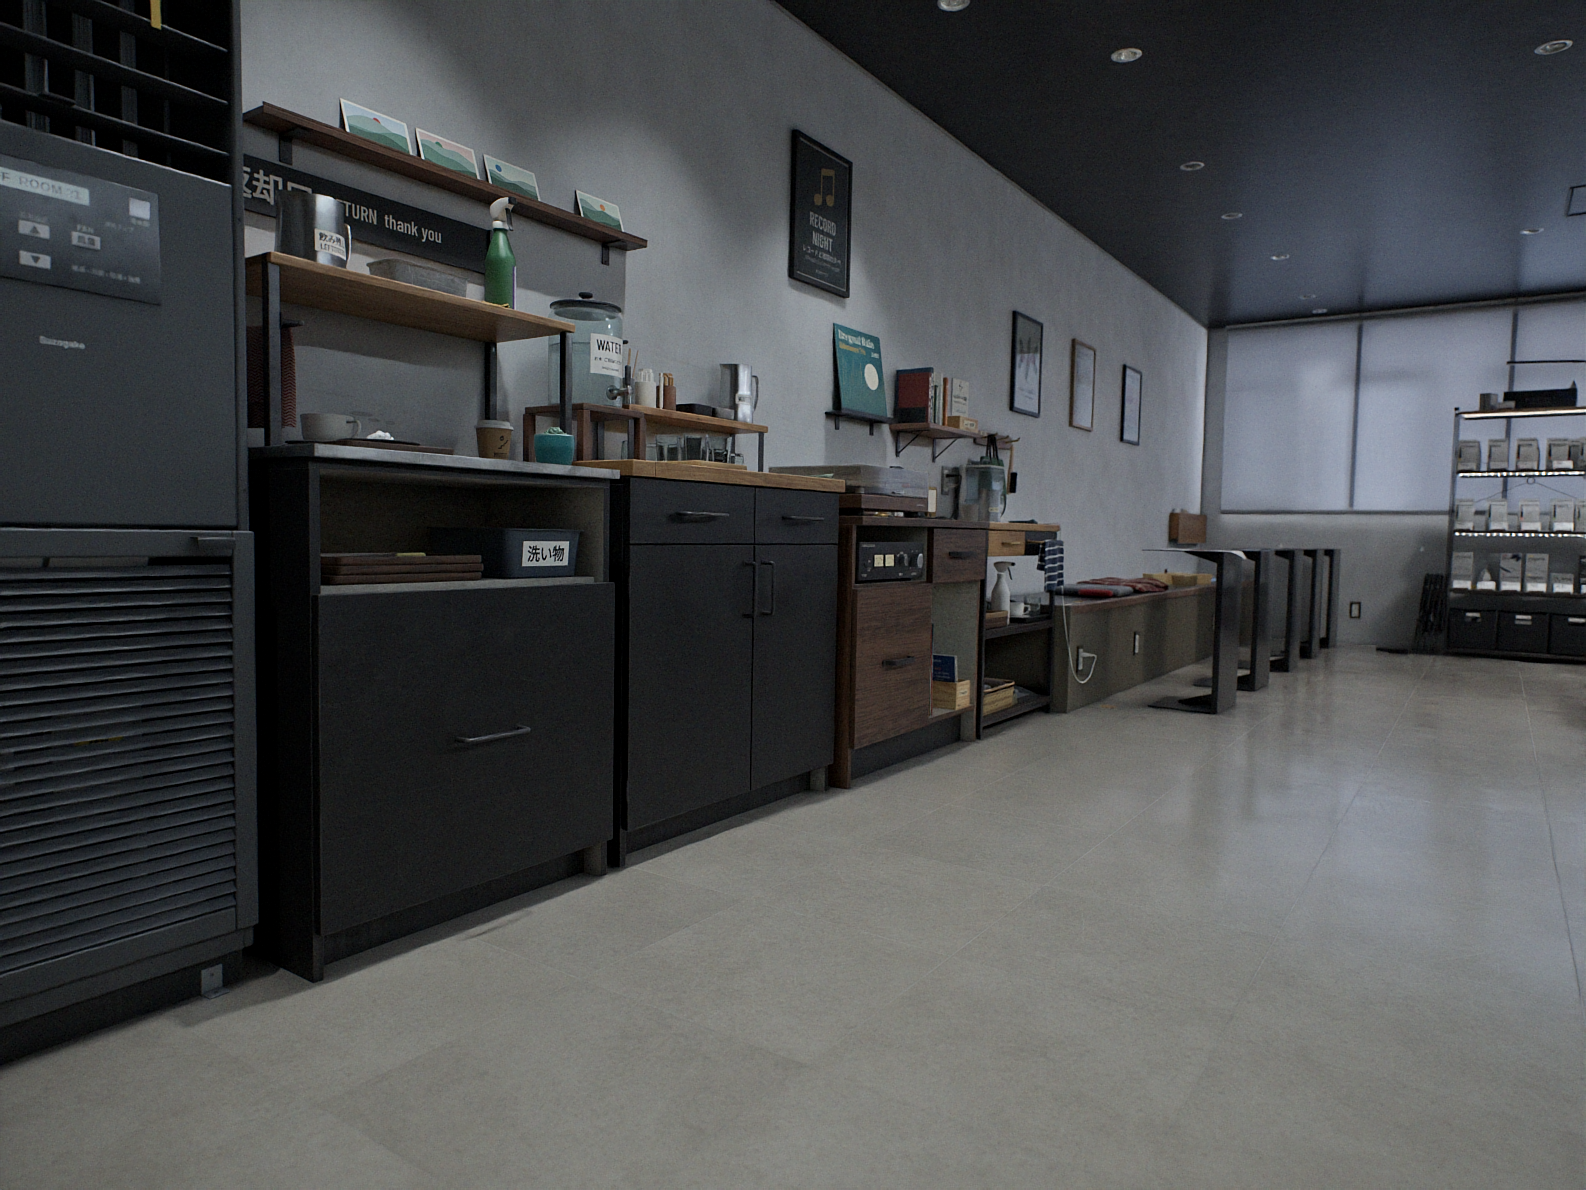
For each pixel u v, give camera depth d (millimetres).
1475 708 4634
